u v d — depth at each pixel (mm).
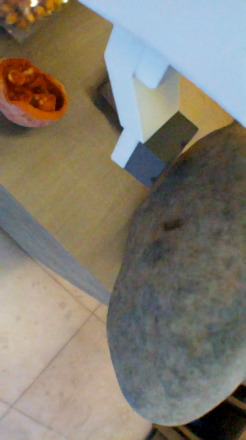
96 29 284
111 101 283
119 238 295
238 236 66
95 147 284
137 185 304
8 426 926
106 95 280
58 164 267
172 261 72
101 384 1100
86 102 280
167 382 64
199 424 1180
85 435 1062
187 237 73
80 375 1062
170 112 83
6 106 207
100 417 1094
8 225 644
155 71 59
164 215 84
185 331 64
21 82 221
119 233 295
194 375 61
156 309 70
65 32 269
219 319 62
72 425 1039
